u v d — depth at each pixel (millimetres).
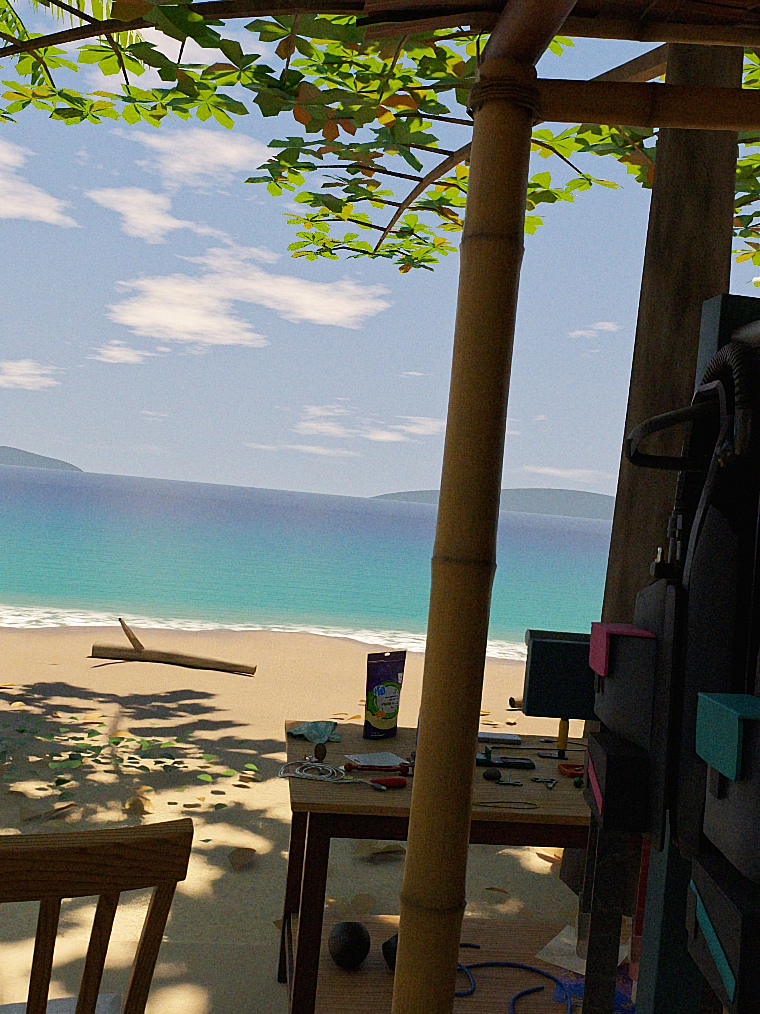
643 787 1063
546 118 1278
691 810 952
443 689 1247
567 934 2923
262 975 2933
